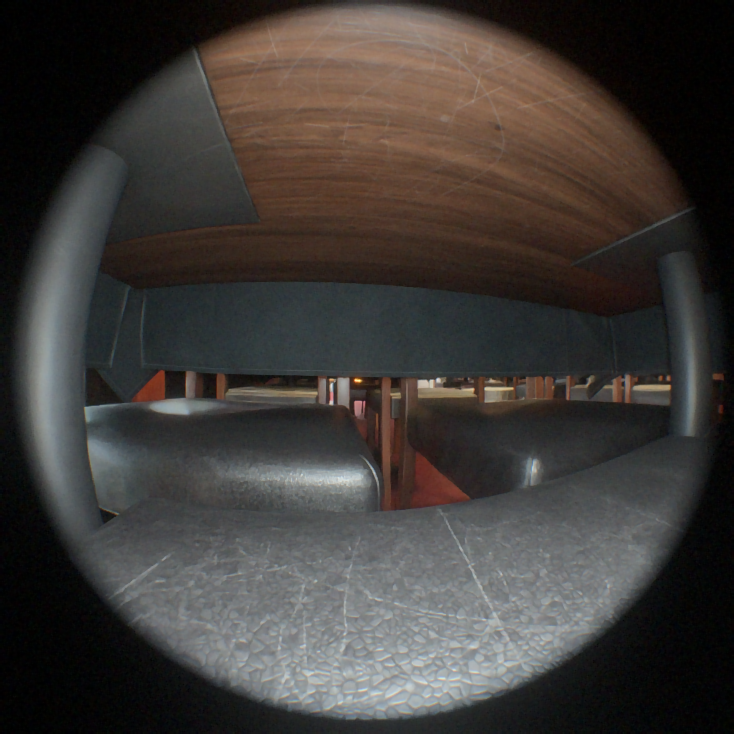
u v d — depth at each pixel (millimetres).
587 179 157
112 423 198
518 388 2046
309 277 475
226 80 90
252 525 87
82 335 124
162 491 173
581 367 602
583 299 496
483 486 266
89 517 104
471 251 352
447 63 88
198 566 52
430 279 479
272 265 411
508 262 373
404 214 273
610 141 105
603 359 616
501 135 141
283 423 294
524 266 379
